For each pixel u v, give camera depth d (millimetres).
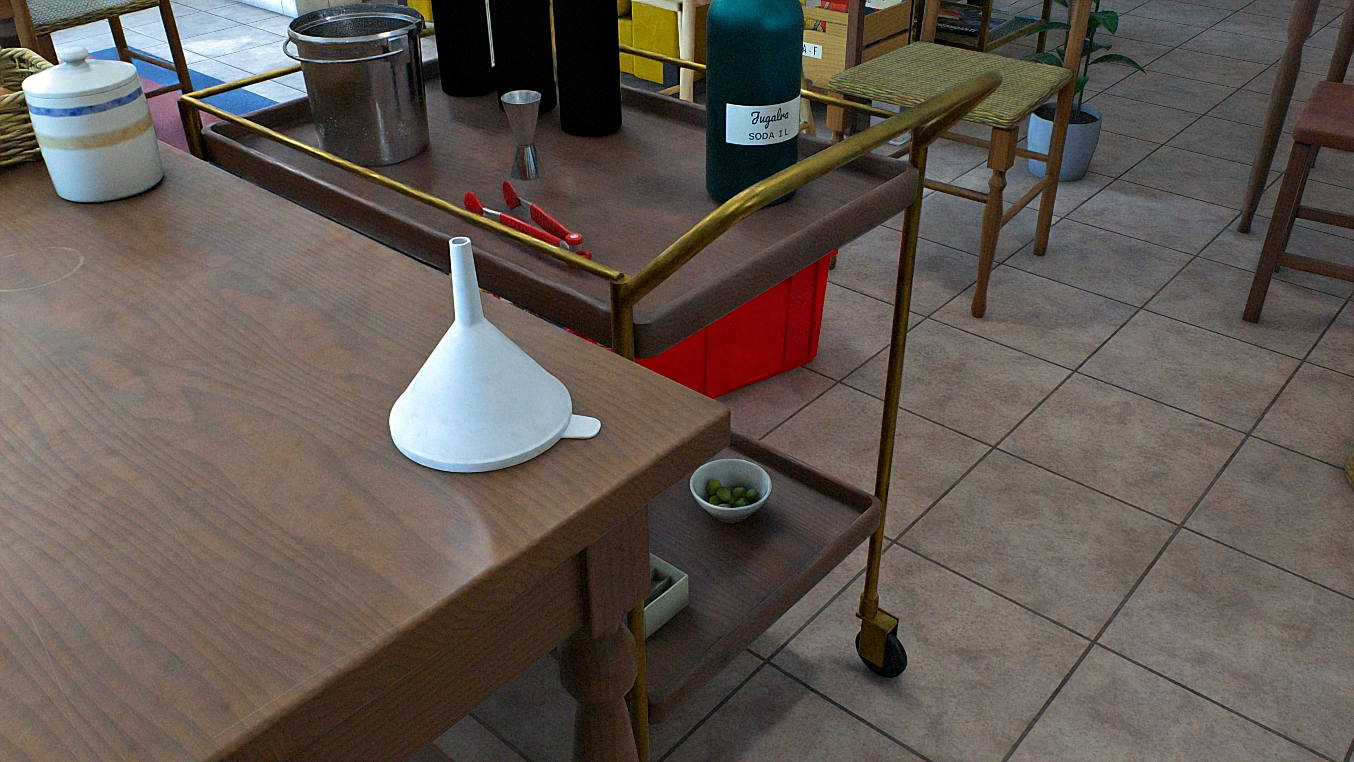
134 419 715
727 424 722
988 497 1898
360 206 1112
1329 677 1548
